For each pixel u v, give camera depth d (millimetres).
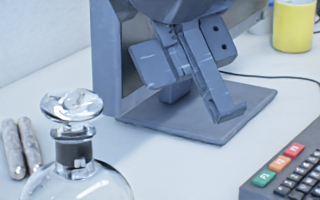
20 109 1215
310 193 928
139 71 447
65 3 1411
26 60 1347
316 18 1663
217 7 439
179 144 1098
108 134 1129
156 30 439
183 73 441
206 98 435
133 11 522
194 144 1098
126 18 530
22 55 1335
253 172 1019
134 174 1016
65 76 1347
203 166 1036
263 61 1414
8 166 1037
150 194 967
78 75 1351
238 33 1263
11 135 1074
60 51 1428
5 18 1278
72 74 1356
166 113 1164
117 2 501
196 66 440
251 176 956
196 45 434
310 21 1435
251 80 1326
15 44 1313
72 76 1347
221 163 1043
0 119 1180
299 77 1329
